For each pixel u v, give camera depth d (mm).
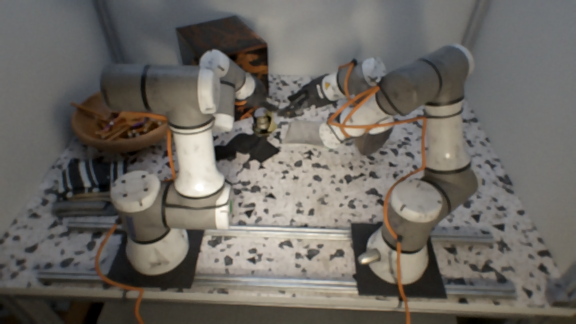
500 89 1119
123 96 578
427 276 807
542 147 921
